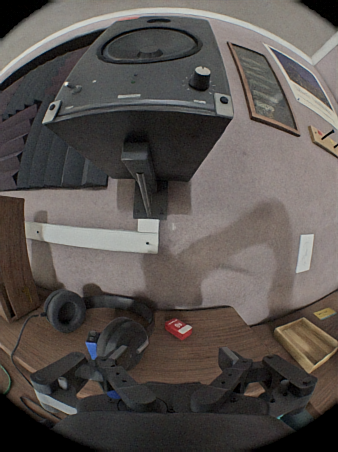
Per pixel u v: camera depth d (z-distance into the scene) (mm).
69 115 75
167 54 98
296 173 342
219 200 323
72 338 154
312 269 345
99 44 77
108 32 78
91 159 161
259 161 332
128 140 121
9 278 141
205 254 319
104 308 270
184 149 139
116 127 98
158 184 308
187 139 118
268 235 331
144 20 81
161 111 82
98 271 302
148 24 82
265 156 334
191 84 80
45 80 243
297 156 344
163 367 137
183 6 273
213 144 123
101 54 76
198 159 162
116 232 281
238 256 325
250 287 327
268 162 334
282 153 339
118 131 104
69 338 151
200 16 343
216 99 80
